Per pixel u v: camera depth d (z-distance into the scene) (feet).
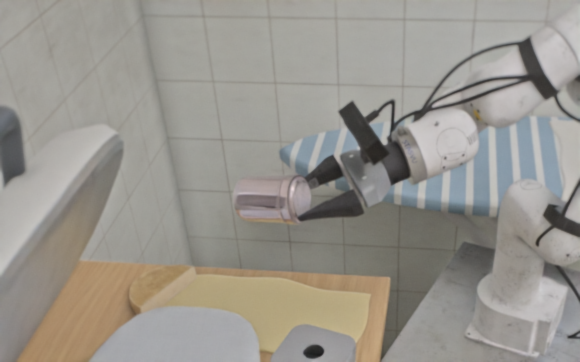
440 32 5.393
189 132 6.197
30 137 4.187
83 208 2.711
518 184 3.764
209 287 4.461
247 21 5.523
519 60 3.222
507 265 3.950
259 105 5.955
